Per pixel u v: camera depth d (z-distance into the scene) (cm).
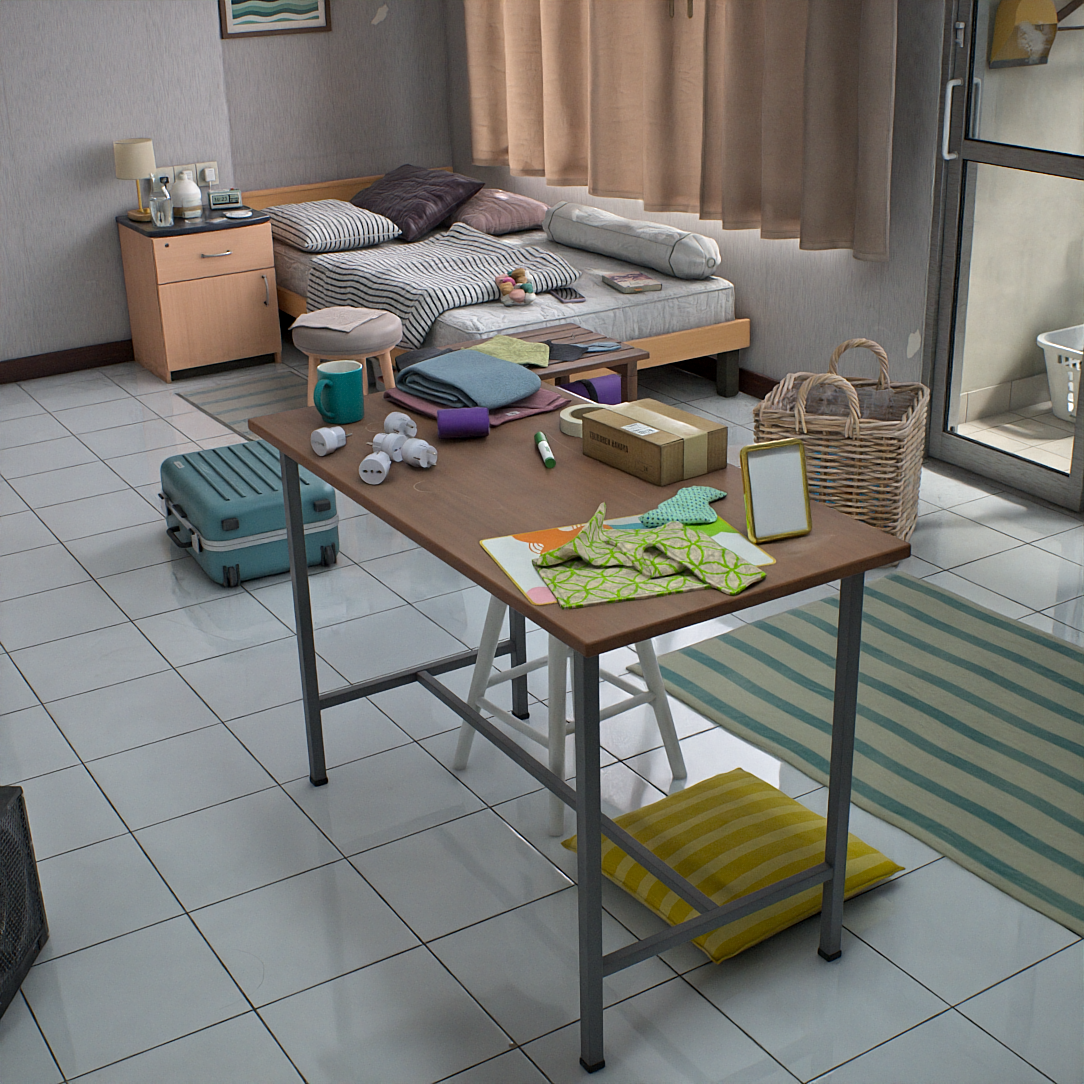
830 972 245.8
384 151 649.8
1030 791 292.5
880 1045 229.7
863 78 426.4
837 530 222.9
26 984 247.0
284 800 297.0
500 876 272.4
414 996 242.9
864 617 364.0
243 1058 230.3
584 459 253.2
